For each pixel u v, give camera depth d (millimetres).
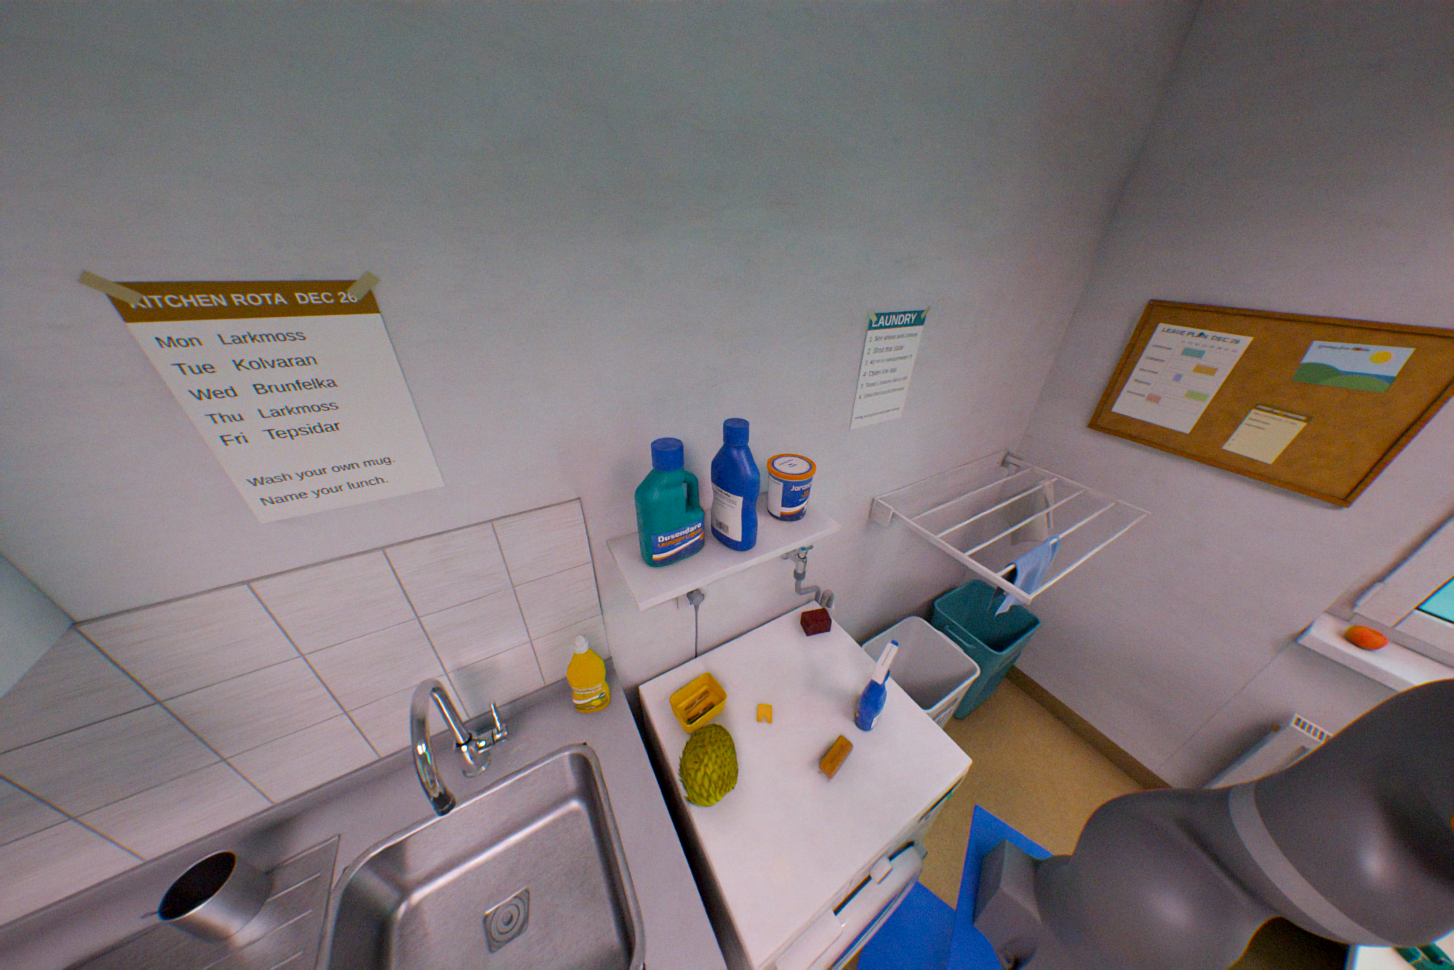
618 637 1005
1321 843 418
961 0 746
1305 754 1187
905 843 970
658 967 609
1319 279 1043
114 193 391
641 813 772
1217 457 1257
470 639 787
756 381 882
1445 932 378
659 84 571
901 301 1004
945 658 1655
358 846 717
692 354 776
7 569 452
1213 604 1349
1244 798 483
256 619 593
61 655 504
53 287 396
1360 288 998
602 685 906
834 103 708
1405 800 393
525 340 623
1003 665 1737
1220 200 1147
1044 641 1851
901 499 1404
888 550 1550
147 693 565
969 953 768
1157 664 1515
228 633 583
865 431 1157
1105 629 1633
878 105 752
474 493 682
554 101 523
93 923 628
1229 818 486
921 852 1052
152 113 383
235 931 621
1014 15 817
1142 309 1331
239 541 551
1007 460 1677
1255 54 1046
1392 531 1037
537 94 512
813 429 1042
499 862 824
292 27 402
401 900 763
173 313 438
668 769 939
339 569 620
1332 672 1171
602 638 966
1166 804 591
